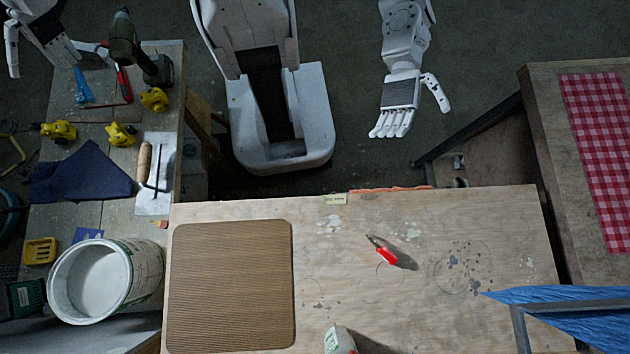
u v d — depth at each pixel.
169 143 0.840
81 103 0.868
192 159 1.269
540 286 0.384
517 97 0.791
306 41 1.773
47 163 0.821
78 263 0.663
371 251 0.613
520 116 0.831
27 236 0.780
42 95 1.690
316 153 1.209
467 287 0.596
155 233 0.781
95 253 0.668
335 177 1.571
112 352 0.545
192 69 1.729
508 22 1.801
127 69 0.899
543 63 0.718
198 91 1.695
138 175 0.740
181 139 0.872
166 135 0.846
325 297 0.592
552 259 0.608
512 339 0.573
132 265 0.629
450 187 1.003
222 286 0.594
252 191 1.554
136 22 1.807
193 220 0.629
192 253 0.609
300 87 1.281
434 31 1.787
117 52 0.667
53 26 0.629
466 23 1.800
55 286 0.627
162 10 1.828
